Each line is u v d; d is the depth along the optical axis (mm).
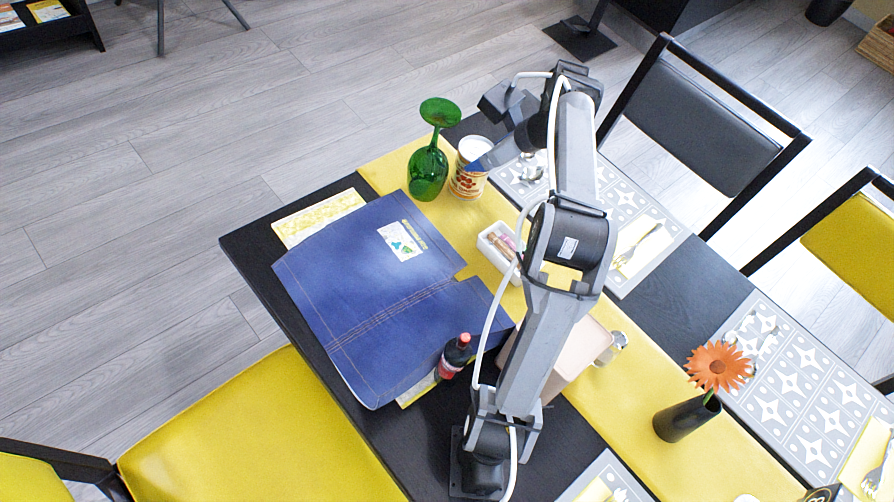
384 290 913
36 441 1357
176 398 1473
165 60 2174
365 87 2301
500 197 1085
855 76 3102
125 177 1834
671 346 965
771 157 1270
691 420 794
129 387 1467
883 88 3084
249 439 1020
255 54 2290
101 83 2046
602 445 840
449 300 926
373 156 2092
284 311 867
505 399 633
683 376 933
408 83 2366
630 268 1037
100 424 1404
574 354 766
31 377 1437
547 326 569
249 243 924
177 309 1612
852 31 3406
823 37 3293
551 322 566
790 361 988
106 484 980
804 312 2051
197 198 1840
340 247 945
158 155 1910
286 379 1093
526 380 613
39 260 1618
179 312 1608
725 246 2168
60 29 1974
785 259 2188
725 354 698
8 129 1856
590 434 847
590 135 667
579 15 2928
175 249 1720
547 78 843
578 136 660
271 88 2195
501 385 634
